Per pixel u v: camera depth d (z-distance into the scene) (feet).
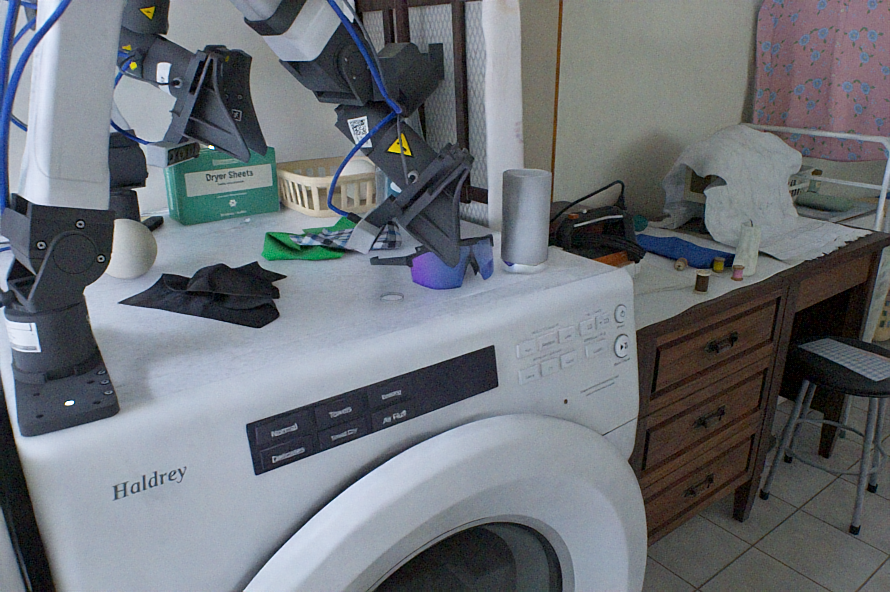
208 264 2.872
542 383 2.473
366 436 2.045
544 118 5.740
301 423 1.900
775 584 5.302
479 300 2.456
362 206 3.754
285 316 2.303
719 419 5.016
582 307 2.569
